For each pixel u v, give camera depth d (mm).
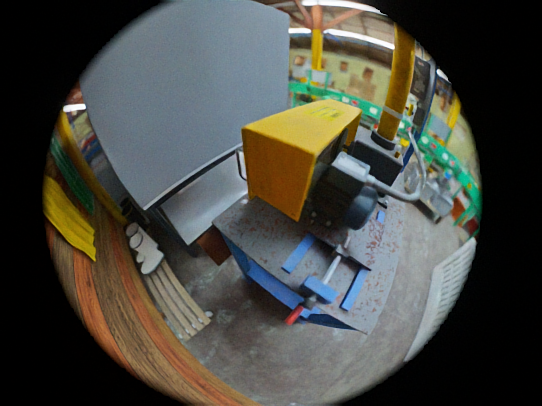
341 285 339
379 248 366
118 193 1708
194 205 1339
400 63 205
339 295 320
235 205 536
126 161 465
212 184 1519
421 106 375
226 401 237
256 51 628
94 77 152
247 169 442
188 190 1472
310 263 392
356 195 316
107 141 350
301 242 418
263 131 321
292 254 395
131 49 202
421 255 1033
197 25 313
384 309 792
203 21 311
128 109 363
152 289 890
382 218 453
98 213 807
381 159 442
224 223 487
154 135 524
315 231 424
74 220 385
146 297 772
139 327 425
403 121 1556
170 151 633
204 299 991
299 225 477
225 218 500
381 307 267
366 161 495
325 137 307
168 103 494
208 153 831
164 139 575
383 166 450
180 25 264
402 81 248
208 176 1606
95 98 211
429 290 714
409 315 643
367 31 1714
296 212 405
